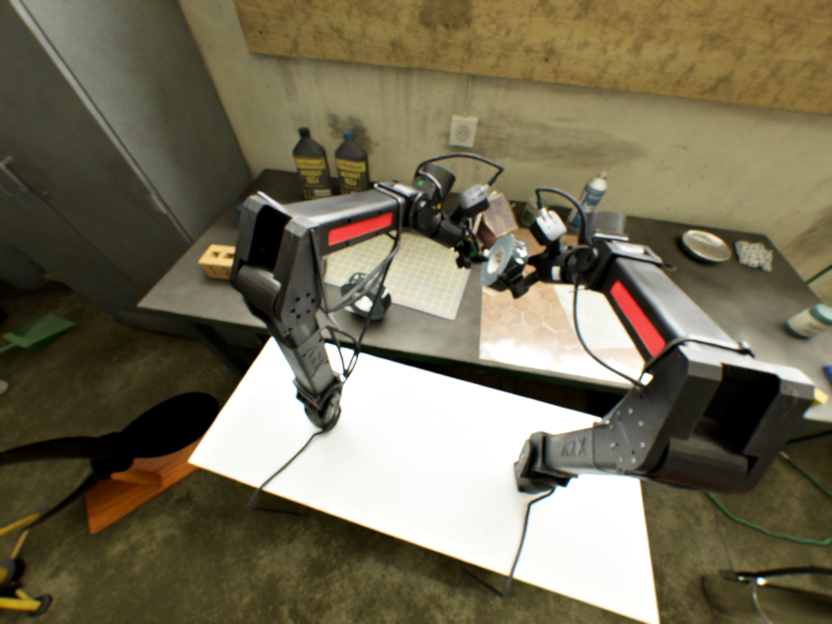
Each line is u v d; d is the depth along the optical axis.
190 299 0.804
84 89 0.662
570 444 0.378
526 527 0.506
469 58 0.828
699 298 0.882
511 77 0.846
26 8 0.554
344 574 1.140
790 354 0.775
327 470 0.553
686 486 0.255
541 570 0.478
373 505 0.523
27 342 1.593
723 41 0.716
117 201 0.901
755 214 1.059
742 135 0.882
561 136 0.970
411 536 0.498
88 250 1.138
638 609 0.454
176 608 1.062
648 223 1.100
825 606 0.809
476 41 0.796
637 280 0.316
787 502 1.342
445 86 0.914
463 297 0.847
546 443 0.450
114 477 1.057
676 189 1.039
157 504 1.246
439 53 0.830
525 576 0.473
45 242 1.143
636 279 0.318
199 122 0.970
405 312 0.807
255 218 0.291
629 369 0.728
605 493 0.548
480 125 0.984
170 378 1.580
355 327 0.771
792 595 0.887
